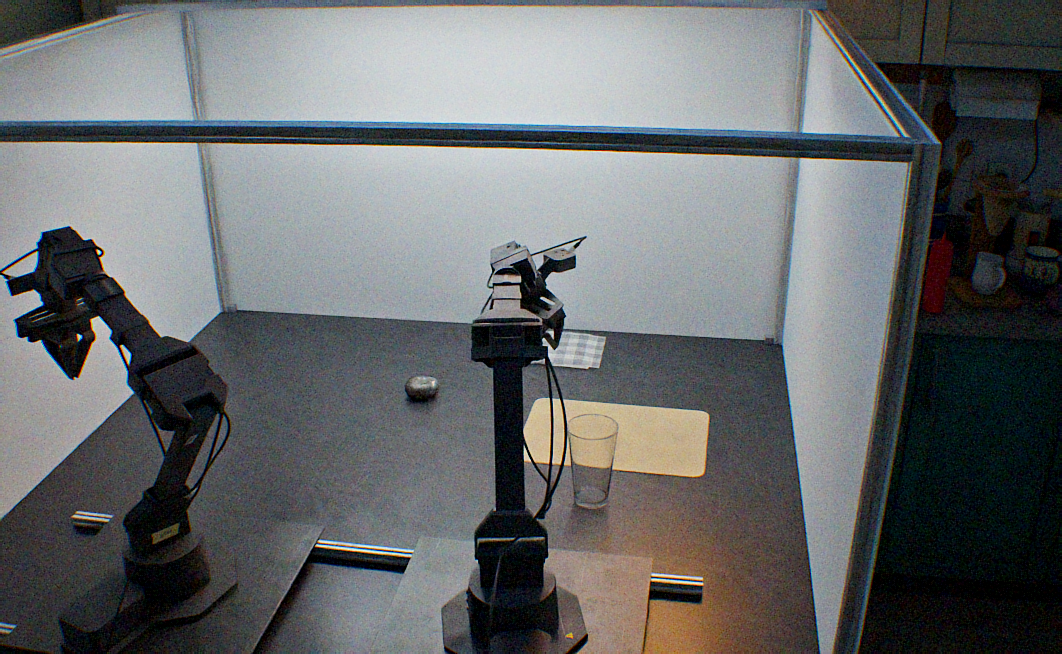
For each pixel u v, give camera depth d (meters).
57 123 1.081
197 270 2.468
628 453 1.933
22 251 1.791
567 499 1.801
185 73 2.340
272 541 1.660
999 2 2.337
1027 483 2.562
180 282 2.387
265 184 2.454
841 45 1.428
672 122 2.206
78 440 2.002
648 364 2.277
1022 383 2.453
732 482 1.834
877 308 1.167
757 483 1.829
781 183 2.214
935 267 2.368
